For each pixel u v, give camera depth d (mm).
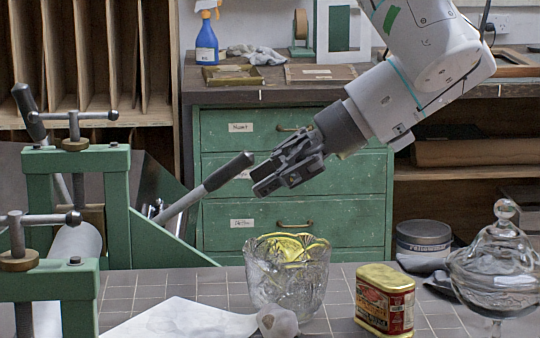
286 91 2941
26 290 1110
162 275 1628
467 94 2986
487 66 1281
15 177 2413
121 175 1632
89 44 3527
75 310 1127
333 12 3508
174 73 3181
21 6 3353
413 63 1200
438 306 1501
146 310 1494
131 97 3589
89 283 1113
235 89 2930
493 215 3926
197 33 3670
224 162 3024
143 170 2358
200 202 3058
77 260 1120
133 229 1670
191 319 1458
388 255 3158
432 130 3688
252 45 3546
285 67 3201
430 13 1192
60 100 3491
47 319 1254
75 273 1108
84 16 3401
